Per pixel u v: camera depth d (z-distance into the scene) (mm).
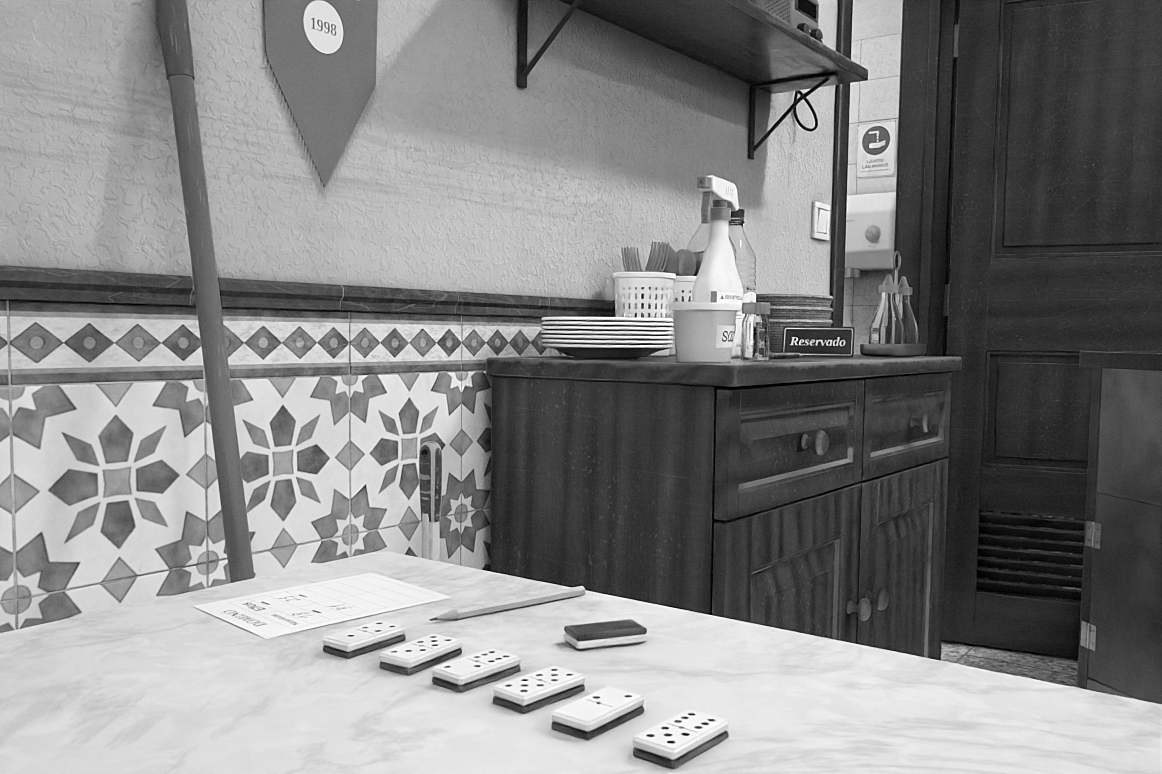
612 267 1698
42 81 945
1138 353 2245
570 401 1362
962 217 3031
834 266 2410
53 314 965
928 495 1851
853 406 1547
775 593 1357
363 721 510
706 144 1925
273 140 1151
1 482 935
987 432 3048
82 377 990
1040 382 2969
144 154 1029
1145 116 2811
